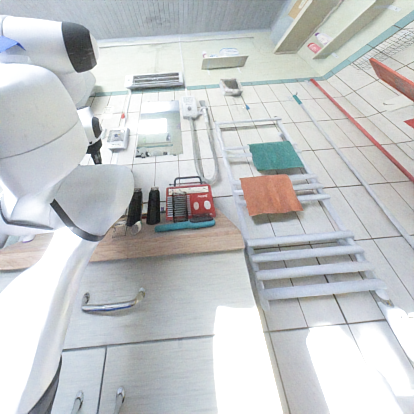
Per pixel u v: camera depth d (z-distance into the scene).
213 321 0.333
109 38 1.844
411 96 0.472
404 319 0.453
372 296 0.530
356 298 0.528
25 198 0.188
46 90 0.172
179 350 0.312
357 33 1.025
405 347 0.436
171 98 1.192
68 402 0.281
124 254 0.390
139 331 0.328
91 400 0.281
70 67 0.233
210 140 0.871
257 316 0.336
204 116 0.984
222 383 0.288
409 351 0.429
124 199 0.255
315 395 0.422
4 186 0.176
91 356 0.311
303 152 0.872
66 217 0.217
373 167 0.806
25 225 0.211
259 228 0.659
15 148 0.156
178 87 1.273
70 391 0.288
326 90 1.189
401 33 0.825
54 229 0.223
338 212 0.686
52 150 0.183
